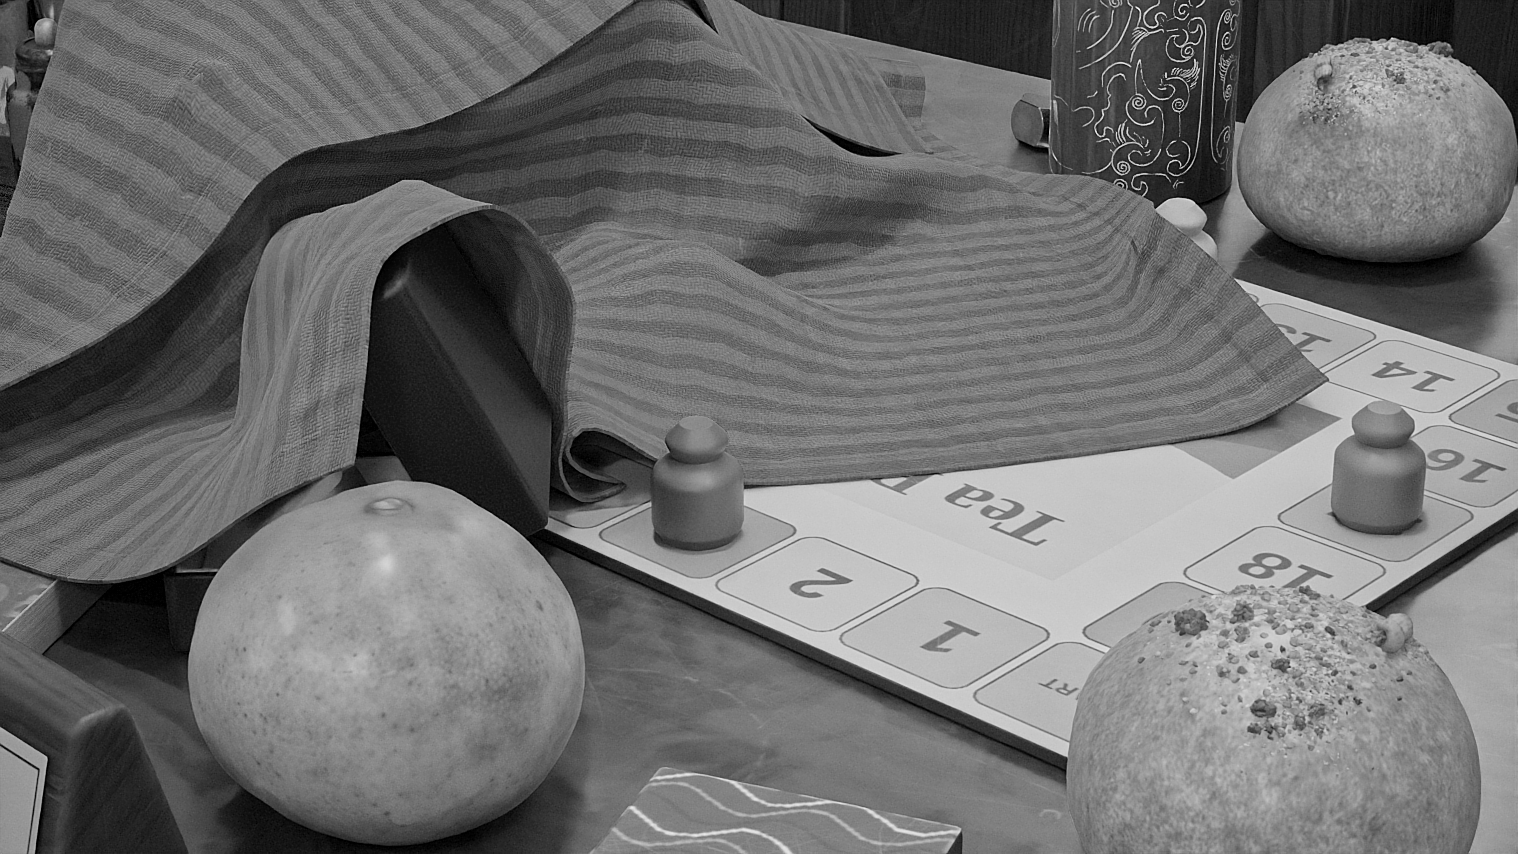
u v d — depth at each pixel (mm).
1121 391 832
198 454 762
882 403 826
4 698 592
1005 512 772
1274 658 601
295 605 619
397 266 691
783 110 893
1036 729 679
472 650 620
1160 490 782
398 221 706
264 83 808
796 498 780
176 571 713
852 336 860
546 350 757
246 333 785
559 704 635
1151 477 789
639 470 795
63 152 809
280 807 631
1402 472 752
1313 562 747
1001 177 952
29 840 587
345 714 613
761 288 852
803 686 704
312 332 685
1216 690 598
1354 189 897
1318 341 864
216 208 785
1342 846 587
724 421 806
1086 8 944
